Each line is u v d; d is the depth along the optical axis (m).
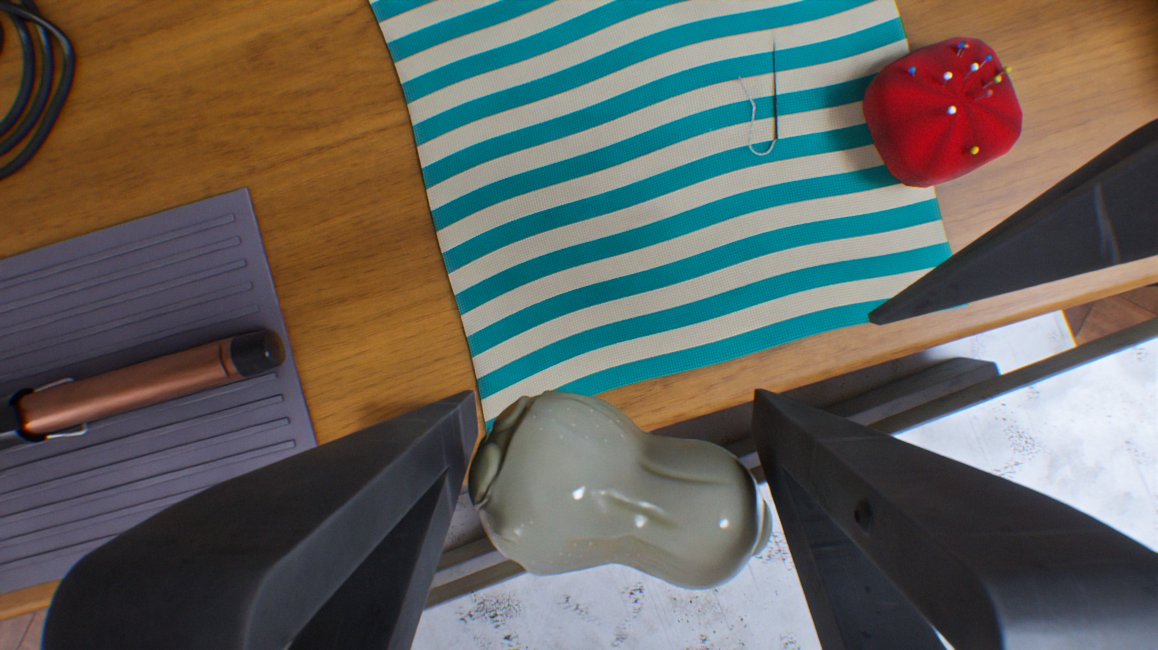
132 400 0.429
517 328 0.443
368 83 0.450
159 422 0.463
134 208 0.464
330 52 0.452
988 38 0.421
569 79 0.439
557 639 0.485
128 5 0.461
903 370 1.021
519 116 0.441
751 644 0.475
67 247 0.465
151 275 0.461
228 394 0.459
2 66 0.469
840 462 0.102
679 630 0.479
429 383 0.451
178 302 0.459
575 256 0.441
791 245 0.430
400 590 0.113
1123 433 0.455
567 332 0.441
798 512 0.121
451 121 0.443
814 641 0.472
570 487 0.121
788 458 0.124
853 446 0.107
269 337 0.427
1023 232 0.108
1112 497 0.456
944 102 0.380
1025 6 0.419
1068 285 0.420
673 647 0.479
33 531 0.471
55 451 0.469
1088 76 0.417
